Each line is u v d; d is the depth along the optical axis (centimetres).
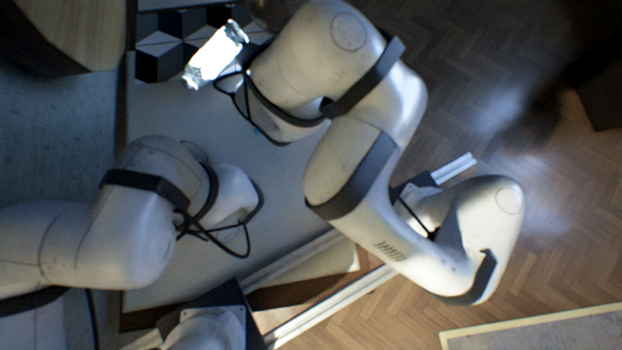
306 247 56.7
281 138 41.0
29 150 46.0
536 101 158.8
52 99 51.8
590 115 154.4
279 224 60.9
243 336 51.3
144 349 51.7
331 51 21.3
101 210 23.3
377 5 176.6
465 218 31.1
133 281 23.1
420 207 46.9
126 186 24.2
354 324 127.7
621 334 127.0
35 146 47.2
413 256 24.5
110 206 23.4
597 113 150.7
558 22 173.6
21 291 24.3
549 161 149.2
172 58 71.9
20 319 25.1
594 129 153.3
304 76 23.5
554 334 126.9
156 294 57.0
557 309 129.7
